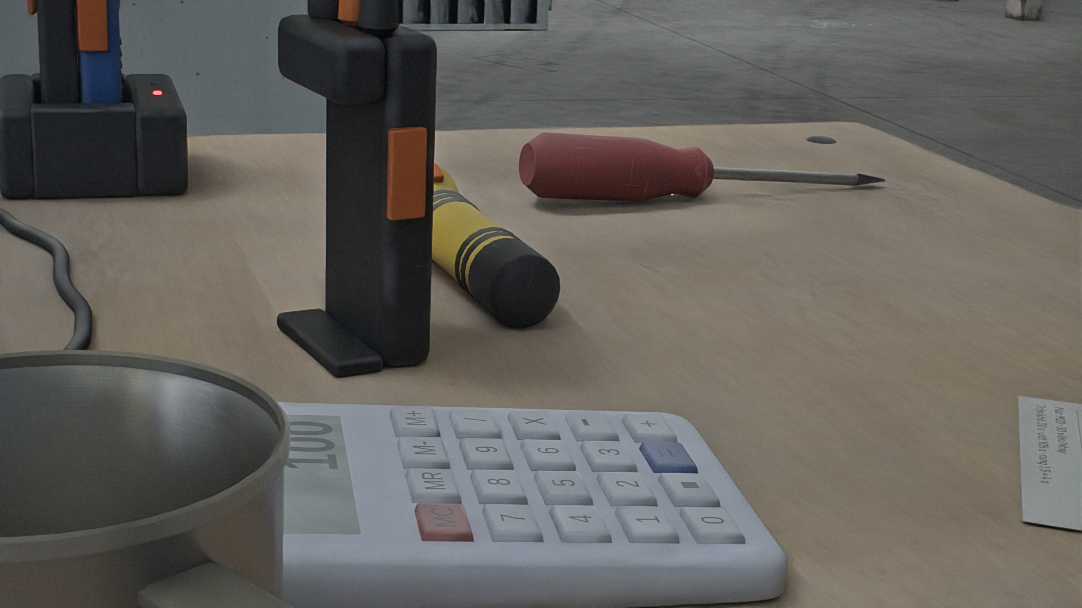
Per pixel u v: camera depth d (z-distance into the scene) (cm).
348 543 37.7
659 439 45.8
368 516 39.2
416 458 42.4
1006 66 664.4
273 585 26.3
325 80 50.9
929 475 47.8
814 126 98.8
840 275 67.7
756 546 39.8
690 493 41.9
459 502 40.5
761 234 73.5
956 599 40.3
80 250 66.0
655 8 793.2
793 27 749.6
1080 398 54.7
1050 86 620.5
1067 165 481.2
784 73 620.6
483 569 37.7
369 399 51.6
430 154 52.5
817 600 40.0
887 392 54.4
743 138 94.3
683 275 66.6
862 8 832.9
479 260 59.2
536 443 44.2
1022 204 81.6
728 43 690.4
